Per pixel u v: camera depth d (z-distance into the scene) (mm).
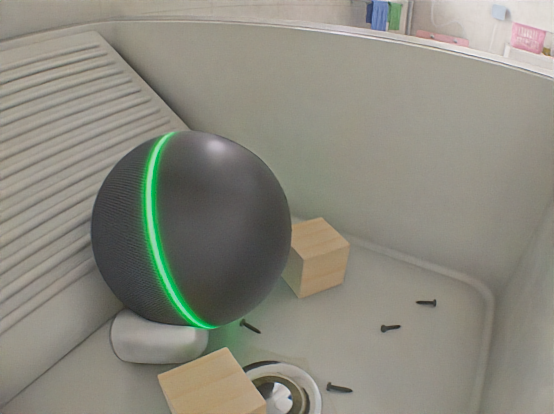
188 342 241
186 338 241
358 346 296
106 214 230
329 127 385
